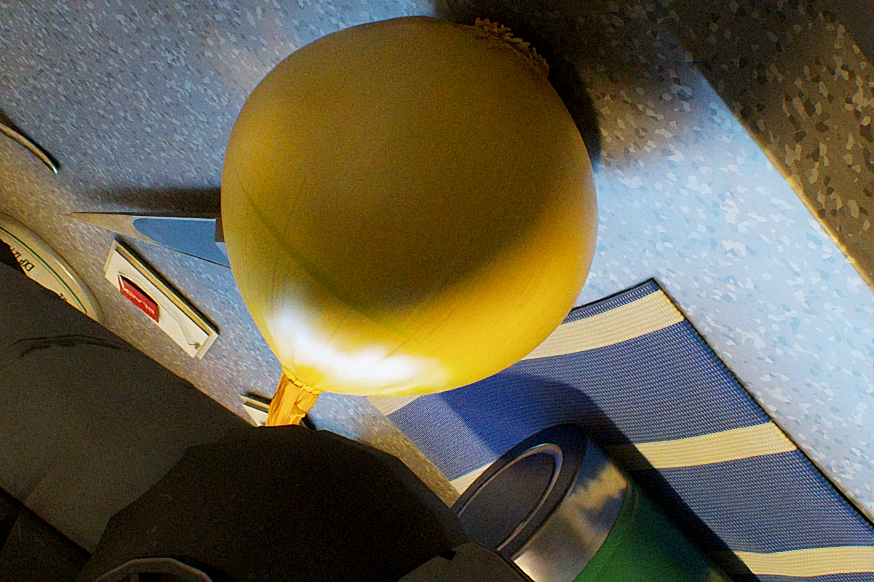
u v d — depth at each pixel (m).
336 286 0.291
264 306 0.308
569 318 0.408
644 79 0.308
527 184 0.291
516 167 0.290
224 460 0.116
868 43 0.373
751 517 0.427
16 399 0.121
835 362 0.340
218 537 0.109
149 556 0.106
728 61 0.297
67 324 0.131
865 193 0.312
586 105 0.329
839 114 0.311
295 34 0.394
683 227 0.340
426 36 0.304
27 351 0.125
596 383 0.429
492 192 0.287
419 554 0.114
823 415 0.361
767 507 0.416
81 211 0.641
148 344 0.733
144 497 0.115
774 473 0.397
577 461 0.422
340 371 0.309
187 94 0.471
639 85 0.311
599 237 0.368
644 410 0.421
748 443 0.395
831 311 0.326
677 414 0.410
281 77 0.306
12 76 0.569
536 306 0.301
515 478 0.449
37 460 0.118
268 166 0.295
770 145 0.300
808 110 0.306
